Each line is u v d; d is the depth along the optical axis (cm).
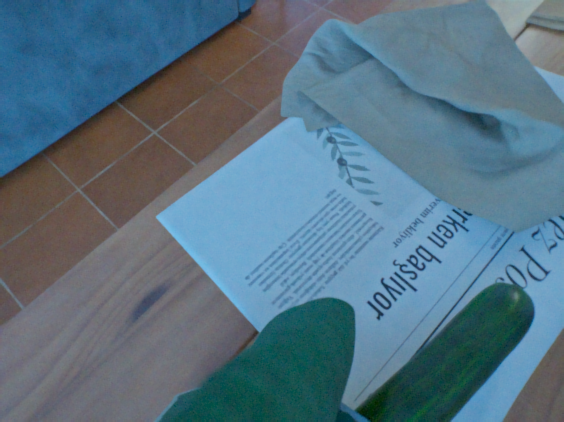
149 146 131.0
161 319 27.3
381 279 28.3
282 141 35.3
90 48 116.5
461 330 23.3
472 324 23.3
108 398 24.7
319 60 40.5
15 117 111.7
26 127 115.9
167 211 31.8
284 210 31.5
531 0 44.6
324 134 35.6
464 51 40.2
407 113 36.2
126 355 26.1
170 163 127.0
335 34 41.6
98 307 27.8
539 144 32.1
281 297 27.8
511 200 29.3
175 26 136.3
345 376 15.1
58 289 28.6
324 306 22.3
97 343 26.5
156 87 145.7
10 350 26.5
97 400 24.7
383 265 28.8
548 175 29.8
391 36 38.9
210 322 27.1
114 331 26.9
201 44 158.1
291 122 36.5
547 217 28.8
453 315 26.8
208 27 148.8
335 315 20.2
